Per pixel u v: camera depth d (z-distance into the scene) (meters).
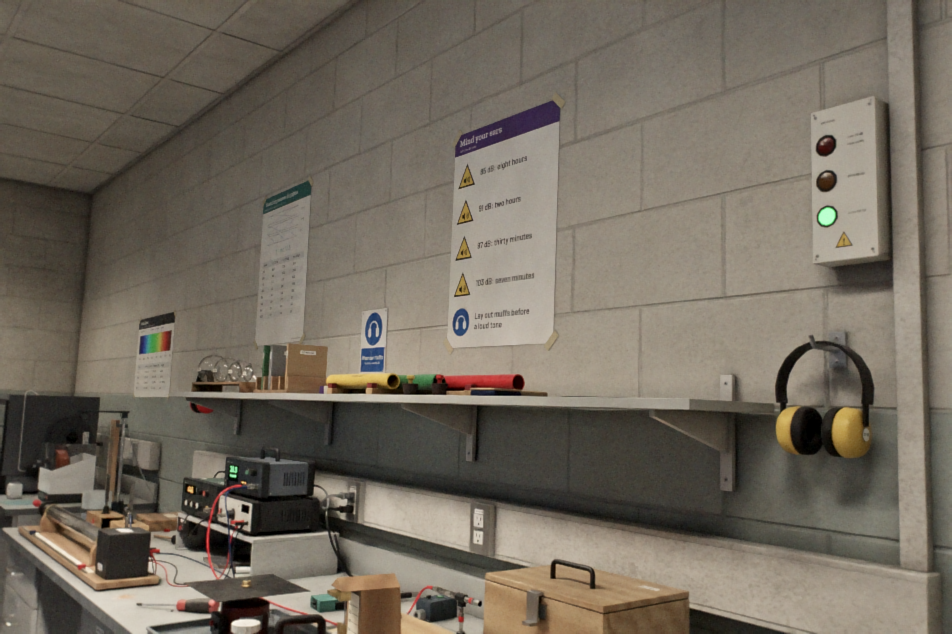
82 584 2.202
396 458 2.384
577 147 1.915
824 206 1.354
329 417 2.690
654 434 1.656
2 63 3.503
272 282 3.184
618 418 1.735
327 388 2.250
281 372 2.654
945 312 1.244
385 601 1.254
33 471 4.138
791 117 1.483
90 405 4.362
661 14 1.752
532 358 1.965
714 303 1.573
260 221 3.340
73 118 4.168
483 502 1.981
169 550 2.739
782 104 1.500
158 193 4.483
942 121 1.275
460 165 2.274
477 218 2.189
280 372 2.652
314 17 2.991
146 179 4.693
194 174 4.042
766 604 1.373
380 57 2.693
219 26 3.088
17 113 4.122
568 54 1.972
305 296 2.950
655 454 1.649
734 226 1.555
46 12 3.023
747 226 1.533
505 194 2.106
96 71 3.555
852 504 1.327
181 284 4.033
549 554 1.785
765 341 1.479
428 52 2.465
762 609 1.378
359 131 2.755
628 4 1.831
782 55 1.510
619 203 1.793
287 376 2.542
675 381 1.628
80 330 5.585
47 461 3.881
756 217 1.519
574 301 1.873
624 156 1.795
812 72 1.459
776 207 1.489
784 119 1.494
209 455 3.395
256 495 2.373
